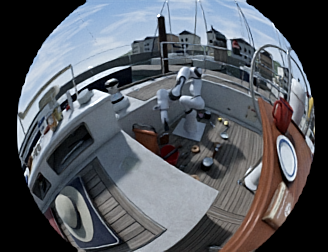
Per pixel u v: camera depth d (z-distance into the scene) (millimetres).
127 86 1325
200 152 1016
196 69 911
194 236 405
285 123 128
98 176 410
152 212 301
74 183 301
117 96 848
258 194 81
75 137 584
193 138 1149
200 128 1261
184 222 260
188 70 920
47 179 179
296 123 144
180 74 902
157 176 423
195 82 1009
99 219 207
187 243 354
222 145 1051
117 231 207
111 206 302
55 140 279
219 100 1452
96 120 493
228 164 865
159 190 374
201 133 1197
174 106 1324
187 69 917
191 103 1013
